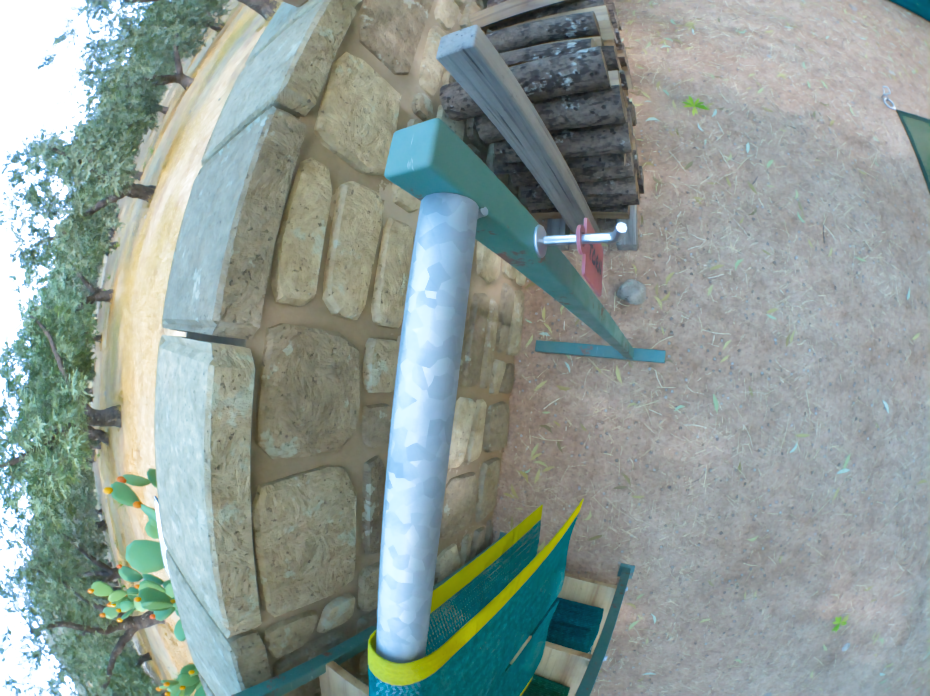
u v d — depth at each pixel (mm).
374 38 568
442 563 992
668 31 1017
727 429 918
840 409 701
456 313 176
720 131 943
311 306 586
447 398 175
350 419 654
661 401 1043
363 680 700
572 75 556
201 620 485
